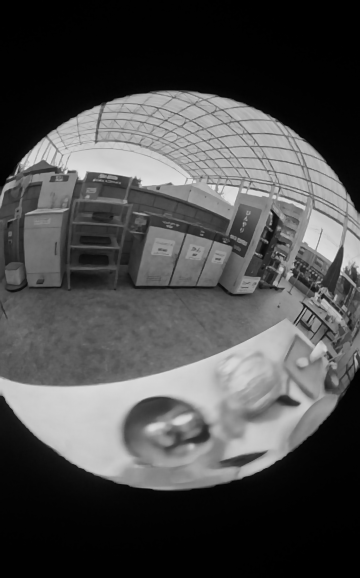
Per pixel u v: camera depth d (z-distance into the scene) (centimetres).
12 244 108.1
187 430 14.5
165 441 12.7
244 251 228.7
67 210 122.0
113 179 133.7
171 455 12.8
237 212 231.5
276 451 11.3
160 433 14.7
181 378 31.3
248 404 21.8
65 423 13.1
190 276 218.4
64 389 19.1
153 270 184.5
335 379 27.7
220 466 11.0
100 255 174.6
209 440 14.4
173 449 14.2
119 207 184.6
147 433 14.8
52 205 110.8
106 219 133.3
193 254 198.4
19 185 54.1
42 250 108.4
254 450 14.1
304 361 38.7
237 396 23.9
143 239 164.0
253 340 50.8
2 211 75.3
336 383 24.9
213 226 276.4
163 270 191.3
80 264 144.5
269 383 23.6
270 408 25.3
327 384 27.7
